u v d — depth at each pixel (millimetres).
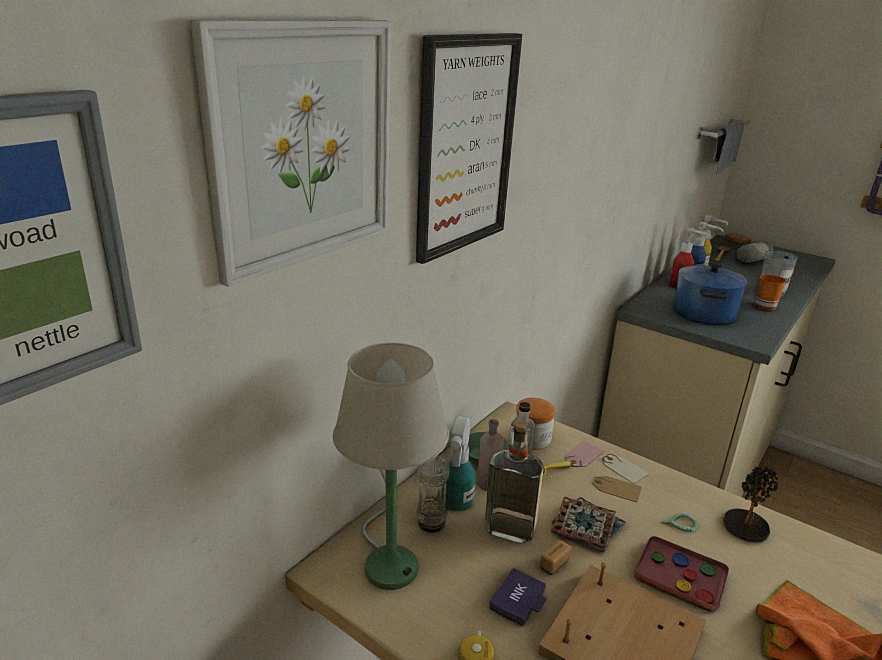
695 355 1888
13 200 596
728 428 1902
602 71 1487
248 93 757
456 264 1240
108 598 827
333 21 811
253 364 905
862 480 2713
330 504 1145
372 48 889
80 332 687
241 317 864
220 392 873
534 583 1067
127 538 823
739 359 1813
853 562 1151
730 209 2695
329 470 1114
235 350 872
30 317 642
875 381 2580
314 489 1097
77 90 614
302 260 899
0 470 672
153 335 767
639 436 2097
